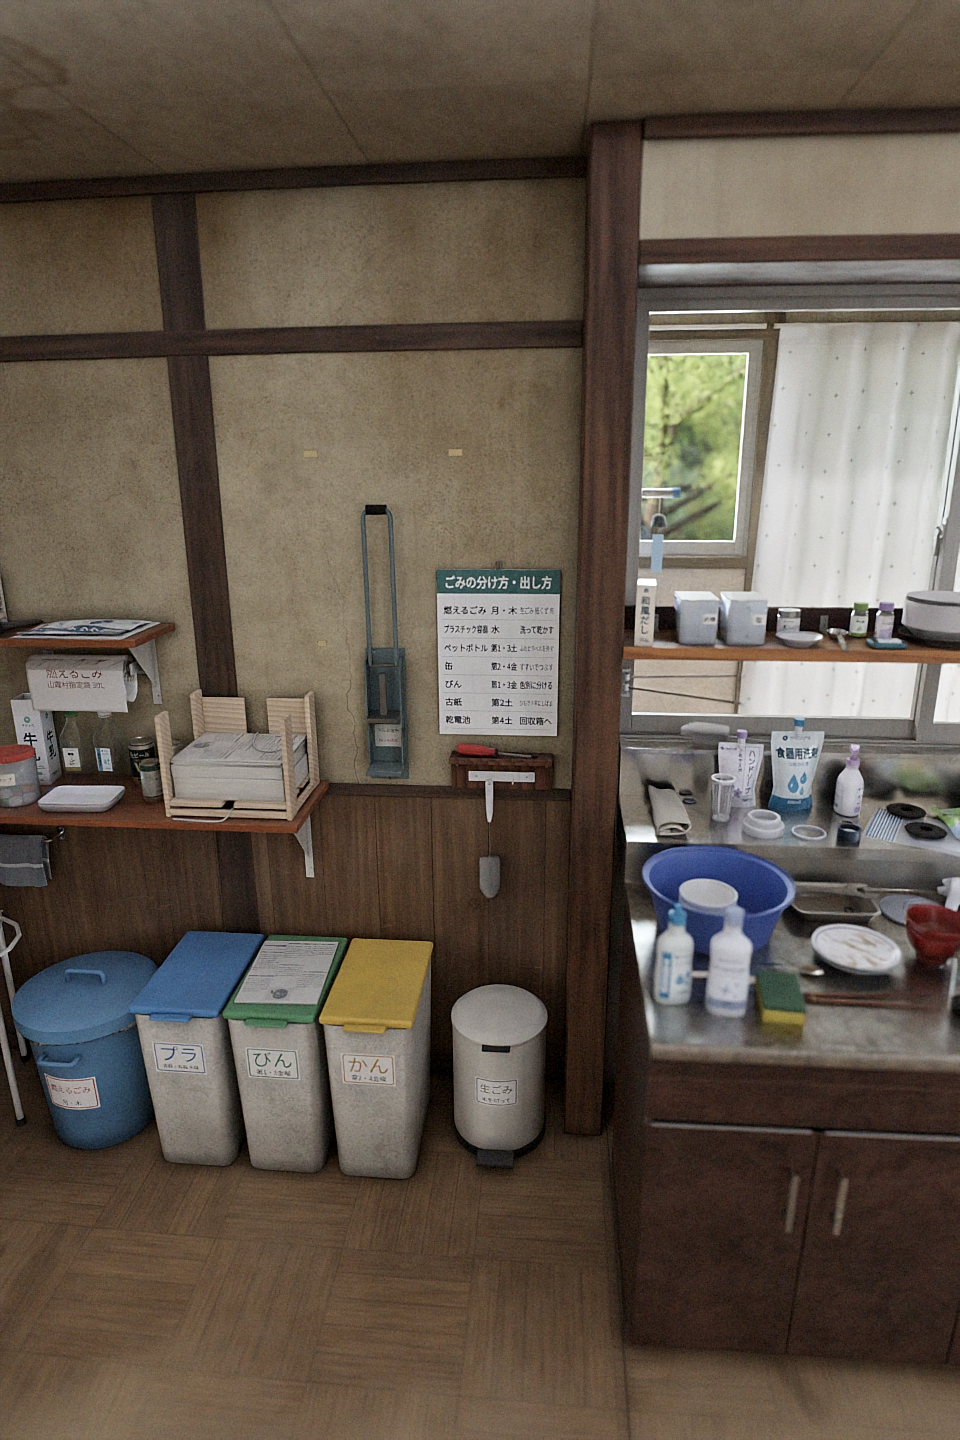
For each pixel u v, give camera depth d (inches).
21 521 87.94
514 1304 74.36
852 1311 64.55
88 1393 66.97
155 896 99.60
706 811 85.09
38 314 81.79
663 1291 65.59
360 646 88.56
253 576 87.43
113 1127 91.50
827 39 52.45
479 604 85.78
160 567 88.04
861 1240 62.49
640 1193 63.26
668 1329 66.70
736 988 59.65
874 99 61.32
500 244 76.47
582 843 83.30
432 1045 102.14
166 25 50.19
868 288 75.85
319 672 89.79
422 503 83.77
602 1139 92.79
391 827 94.25
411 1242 80.52
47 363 83.06
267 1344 70.96
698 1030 59.10
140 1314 73.49
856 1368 68.42
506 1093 87.73
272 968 89.62
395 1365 69.23
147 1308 74.04
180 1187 86.81
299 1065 84.12
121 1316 73.30
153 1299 74.87
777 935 70.85
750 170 65.70
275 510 85.27
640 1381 67.79
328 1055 83.80
